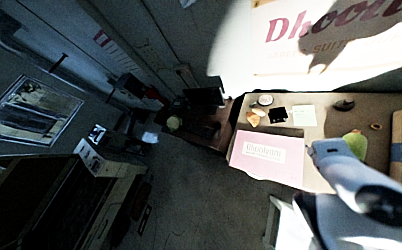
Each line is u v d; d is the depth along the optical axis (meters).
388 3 0.356
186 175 1.826
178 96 1.582
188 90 1.026
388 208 0.185
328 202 0.266
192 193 1.659
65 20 1.021
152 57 1.035
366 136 0.544
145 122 3.074
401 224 0.178
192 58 0.870
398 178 0.436
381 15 0.380
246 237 1.193
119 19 0.796
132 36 0.895
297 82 0.726
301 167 0.596
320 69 0.601
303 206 0.285
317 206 0.271
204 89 0.926
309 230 0.266
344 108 0.608
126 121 3.643
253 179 1.373
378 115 0.554
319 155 0.322
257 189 1.315
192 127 1.216
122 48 0.965
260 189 1.303
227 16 0.549
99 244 1.692
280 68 0.677
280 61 0.640
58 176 1.784
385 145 0.507
